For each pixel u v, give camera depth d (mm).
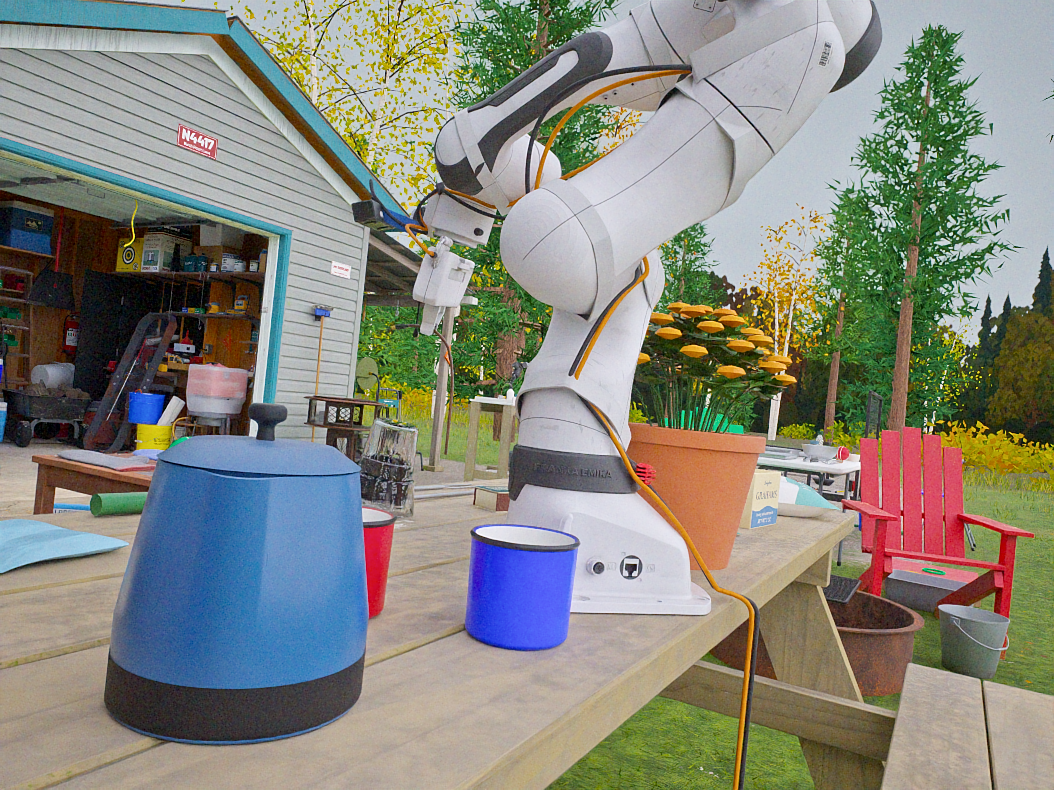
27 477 5638
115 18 4861
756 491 1361
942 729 1326
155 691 379
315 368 6937
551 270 670
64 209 8816
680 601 730
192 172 5688
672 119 692
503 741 418
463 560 864
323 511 412
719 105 672
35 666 455
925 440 4098
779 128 681
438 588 730
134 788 336
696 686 1655
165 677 378
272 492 388
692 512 927
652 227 697
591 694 499
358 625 432
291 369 6705
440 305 1037
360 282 7335
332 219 6969
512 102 884
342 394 7269
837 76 681
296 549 398
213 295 8265
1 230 8104
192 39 5575
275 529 389
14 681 432
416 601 677
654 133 700
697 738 2235
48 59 4755
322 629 405
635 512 738
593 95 729
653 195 690
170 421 7122
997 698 1519
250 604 382
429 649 555
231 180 6004
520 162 946
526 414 757
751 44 662
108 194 6385
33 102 4701
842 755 1541
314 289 6844
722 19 790
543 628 572
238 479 376
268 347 6516
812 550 1253
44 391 7454
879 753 1474
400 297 9333
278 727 390
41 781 336
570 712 469
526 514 739
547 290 687
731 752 2164
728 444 913
